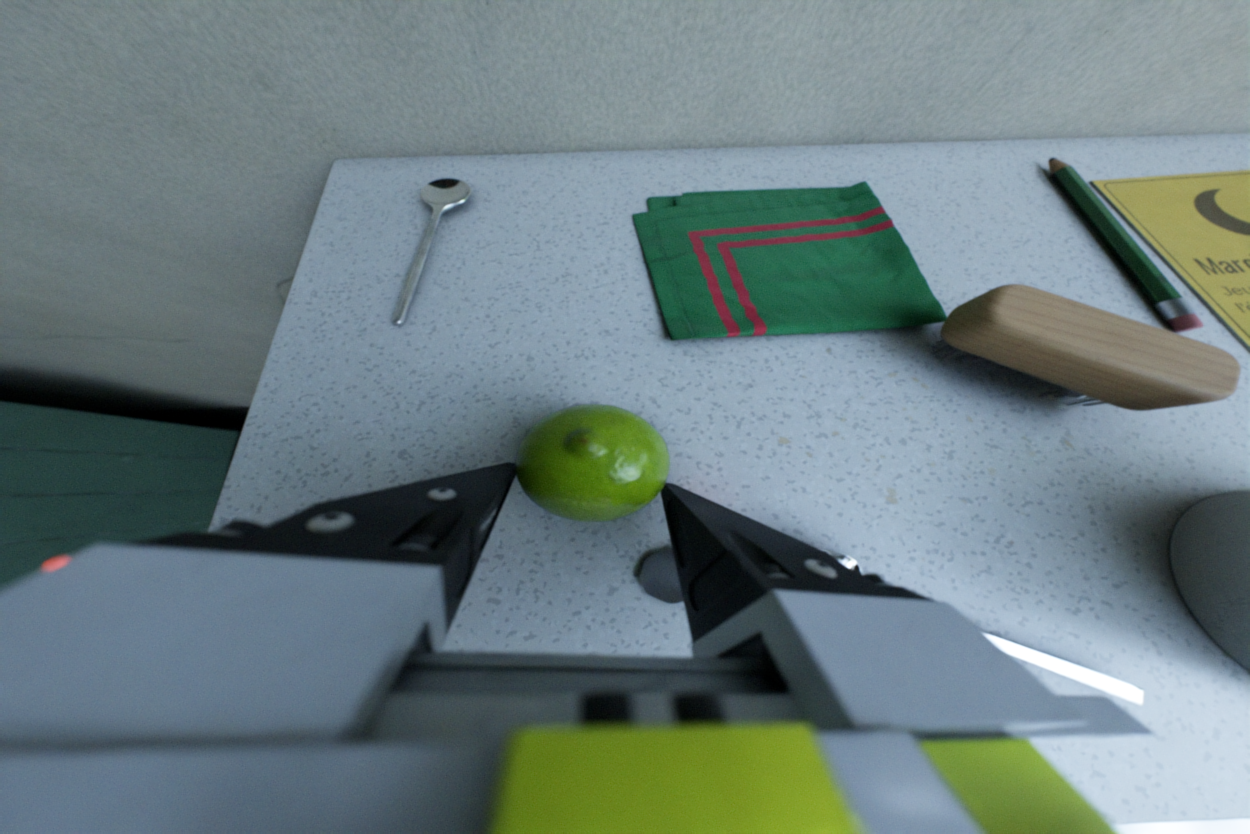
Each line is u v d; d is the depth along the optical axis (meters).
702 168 0.194
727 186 0.189
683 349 0.152
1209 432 0.137
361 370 0.149
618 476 0.076
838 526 0.125
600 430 0.078
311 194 0.228
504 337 0.155
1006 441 0.136
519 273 0.168
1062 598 0.116
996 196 0.185
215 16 0.141
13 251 0.270
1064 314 0.117
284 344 0.154
